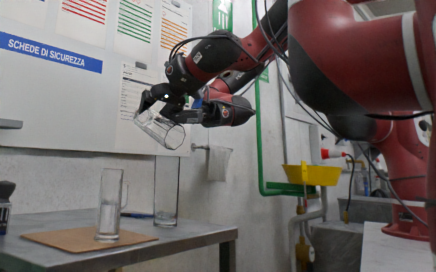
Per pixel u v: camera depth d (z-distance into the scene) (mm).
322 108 586
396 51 508
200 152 1669
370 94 533
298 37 625
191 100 1687
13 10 1075
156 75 1508
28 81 1072
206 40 918
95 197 1196
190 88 953
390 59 510
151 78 1481
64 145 1126
